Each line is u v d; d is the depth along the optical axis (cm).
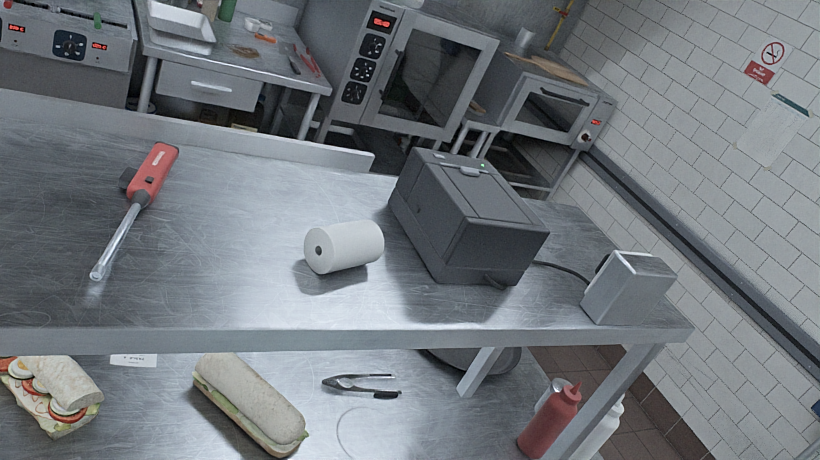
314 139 295.0
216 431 108.5
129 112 76.6
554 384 143.8
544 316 82.8
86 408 97.2
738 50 299.0
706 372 298.2
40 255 55.8
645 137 340.3
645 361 102.6
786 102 277.4
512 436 137.7
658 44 338.4
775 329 270.8
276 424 106.0
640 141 342.9
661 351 320.0
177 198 71.2
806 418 258.7
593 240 111.1
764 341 276.4
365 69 270.2
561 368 326.5
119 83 234.6
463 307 76.8
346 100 279.2
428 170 82.3
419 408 133.2
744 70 295.3
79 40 218.7
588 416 110.0
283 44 282.8
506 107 324.0
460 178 83.5
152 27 227.4
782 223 274.4
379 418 126.3
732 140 297.7
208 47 240.5
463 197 79.3
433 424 131.0
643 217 336.8
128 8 250.4
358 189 90.8
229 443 107.7
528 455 134.0
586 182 373.4
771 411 271.0
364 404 127.8
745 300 283.2
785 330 267.0
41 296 52.2
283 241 72.8
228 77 248.4
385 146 351.4
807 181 267.1
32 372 96.0
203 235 67.7
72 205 63.0
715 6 311.3
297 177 86.5
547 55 379.3
